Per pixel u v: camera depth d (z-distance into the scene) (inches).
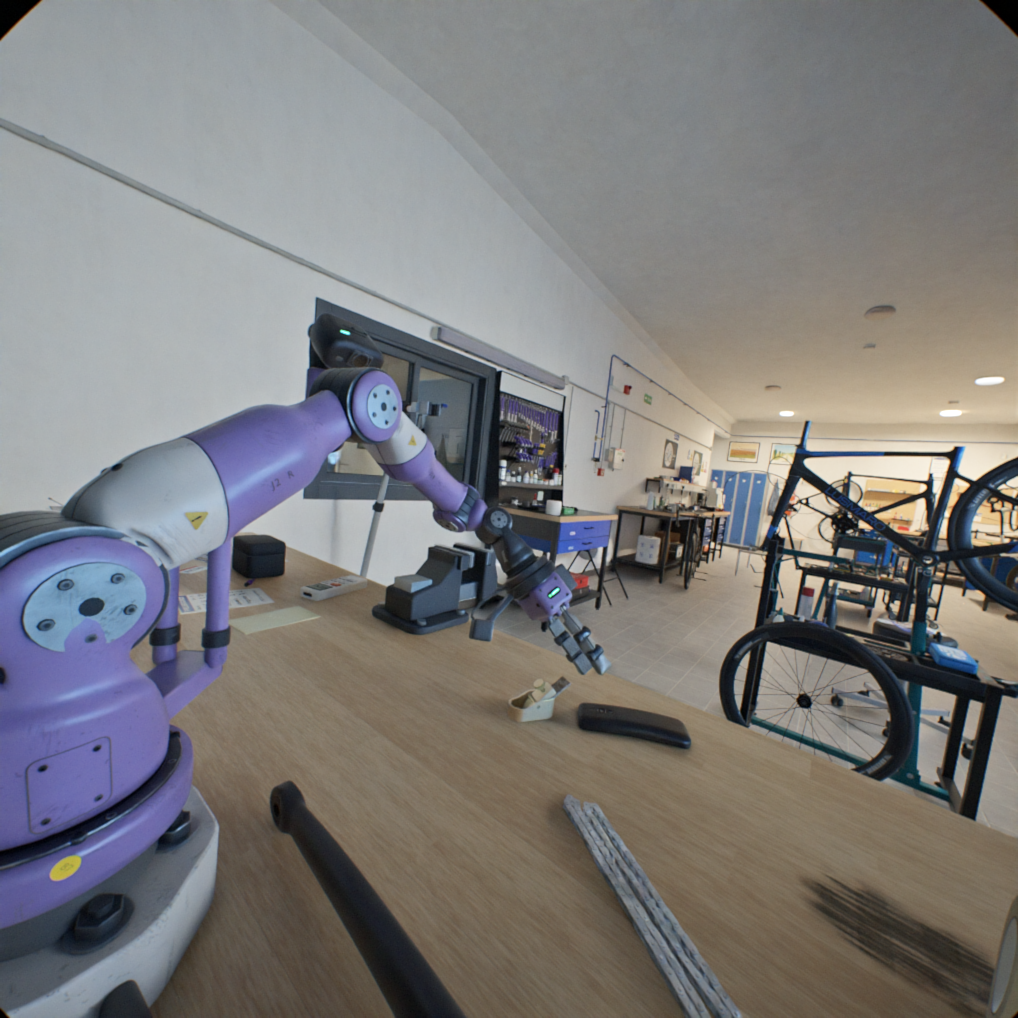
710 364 245.58
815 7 75.16
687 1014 9.84
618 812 15.52
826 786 18.32
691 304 180.43
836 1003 10.53
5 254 58.41
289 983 9.66
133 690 8.81
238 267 78.86
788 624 75.91
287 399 89.23
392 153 99.26
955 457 68.54
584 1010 9.74
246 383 82.74
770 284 157.47
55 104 59.90
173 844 10.33
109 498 8.77
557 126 104.18
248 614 29.97
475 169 119.01
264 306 83.16
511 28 83.00
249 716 18.70
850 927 12.39
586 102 97.13
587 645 20.14
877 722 96.65
